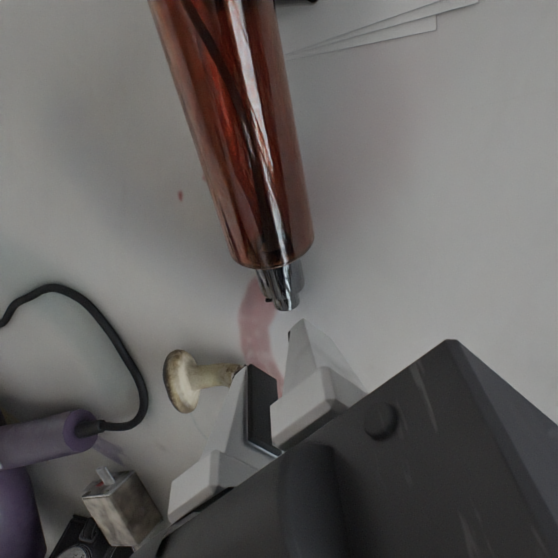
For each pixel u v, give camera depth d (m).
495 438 0.064
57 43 0.280
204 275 0.288
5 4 0.289
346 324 0.252
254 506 0.071
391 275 0.229
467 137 0.192
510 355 0.215
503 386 0.082
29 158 0.328
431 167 0.203
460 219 0.205
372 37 0.196
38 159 0.324
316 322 0.260
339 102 0.212
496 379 0.082
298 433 0.102
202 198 0.268
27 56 0.295
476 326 0.218
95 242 0.326
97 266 0.334
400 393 0.081
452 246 0.211
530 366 0.213
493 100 0.183
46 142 0.314
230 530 0.072
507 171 0.190
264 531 0.067
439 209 0.208
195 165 0.262
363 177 0.219
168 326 0.320
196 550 0.076
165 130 0.264
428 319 0.228
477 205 0.200
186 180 0.269
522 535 0.055
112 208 0.306
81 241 0.333
